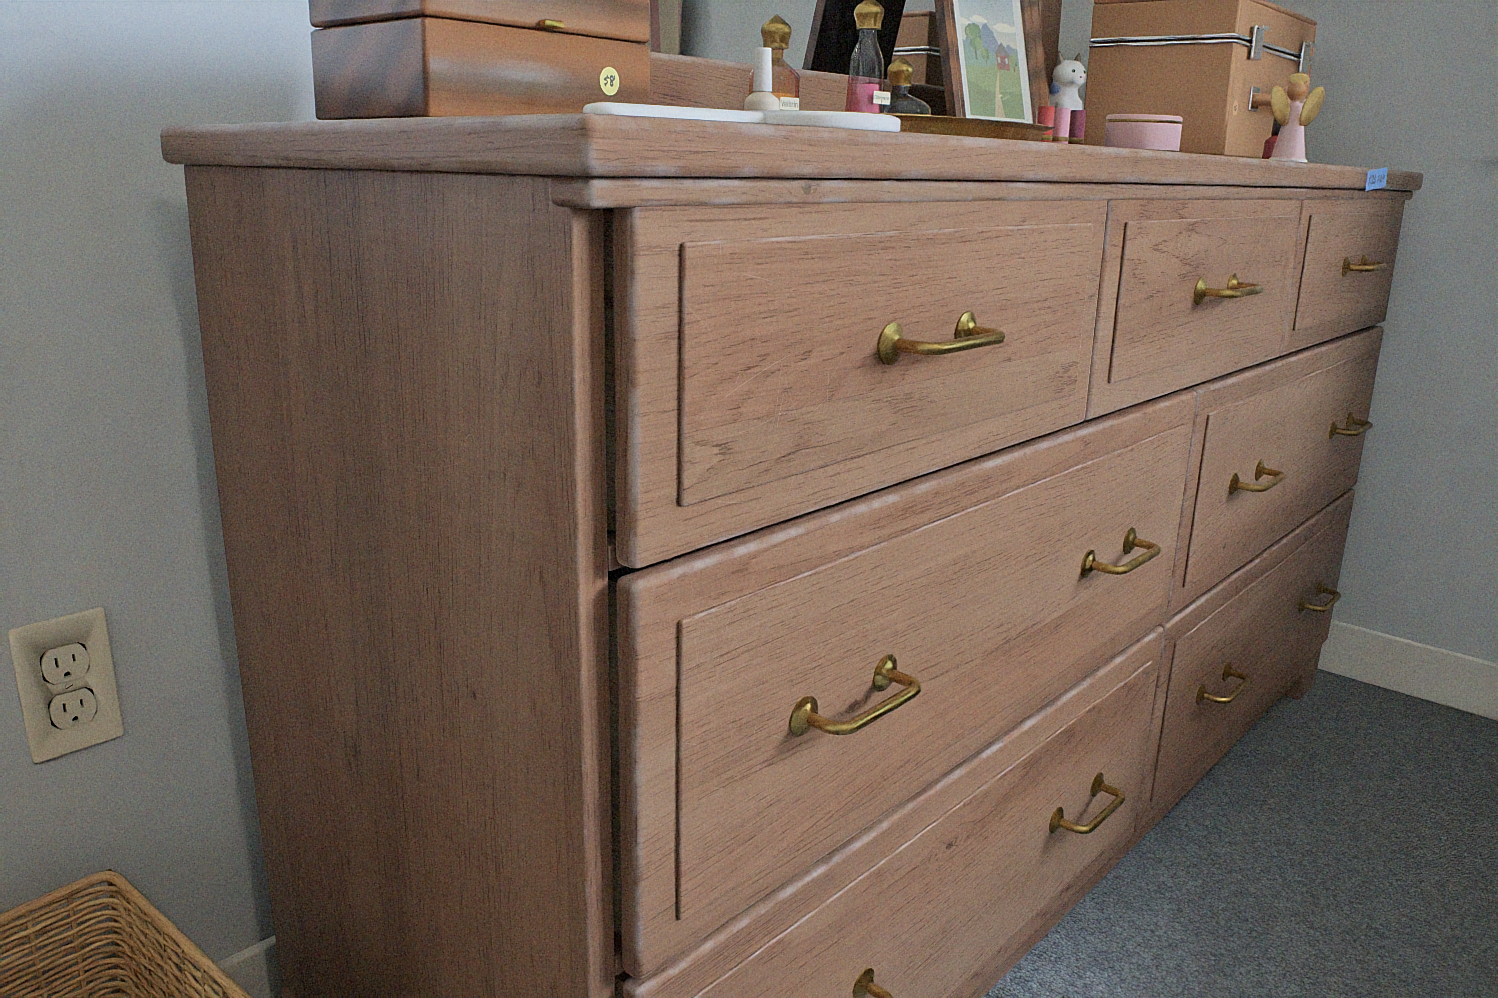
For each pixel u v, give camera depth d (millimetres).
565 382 524
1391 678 1783
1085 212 824
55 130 767
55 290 789
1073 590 944
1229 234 1046
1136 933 1203
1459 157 1588
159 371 856
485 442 579
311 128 611
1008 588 851
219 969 736
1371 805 1455
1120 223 872
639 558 551
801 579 649
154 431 863
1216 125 1406
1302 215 1211
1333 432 1473
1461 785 1504
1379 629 1794
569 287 508
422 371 608
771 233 572
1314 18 1681
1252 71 1433
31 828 852
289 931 932
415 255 591
